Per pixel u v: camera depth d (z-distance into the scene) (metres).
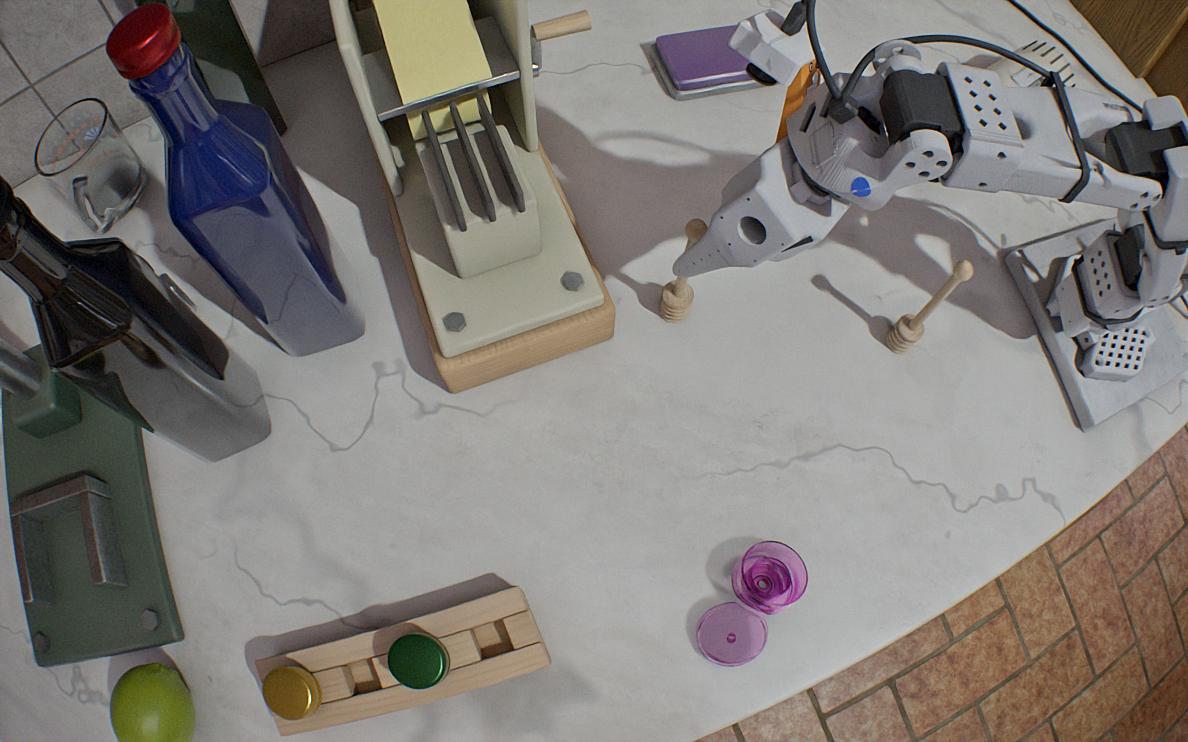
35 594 0.337
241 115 0.301
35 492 0.392
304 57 0.582
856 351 0.467
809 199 0.320
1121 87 0.605
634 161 0.531
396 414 0.445
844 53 0.590
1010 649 1.155
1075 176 0.258
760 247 0.322
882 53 0.285
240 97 0.476
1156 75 0.600
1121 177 0.256
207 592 0.388
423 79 0.380
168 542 0.400
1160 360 0.446
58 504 0.369
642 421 0.446
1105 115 0.274
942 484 0.427
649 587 0.402
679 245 0.500
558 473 0.431
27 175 0.526
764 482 0.429
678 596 0.399
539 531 0.415
